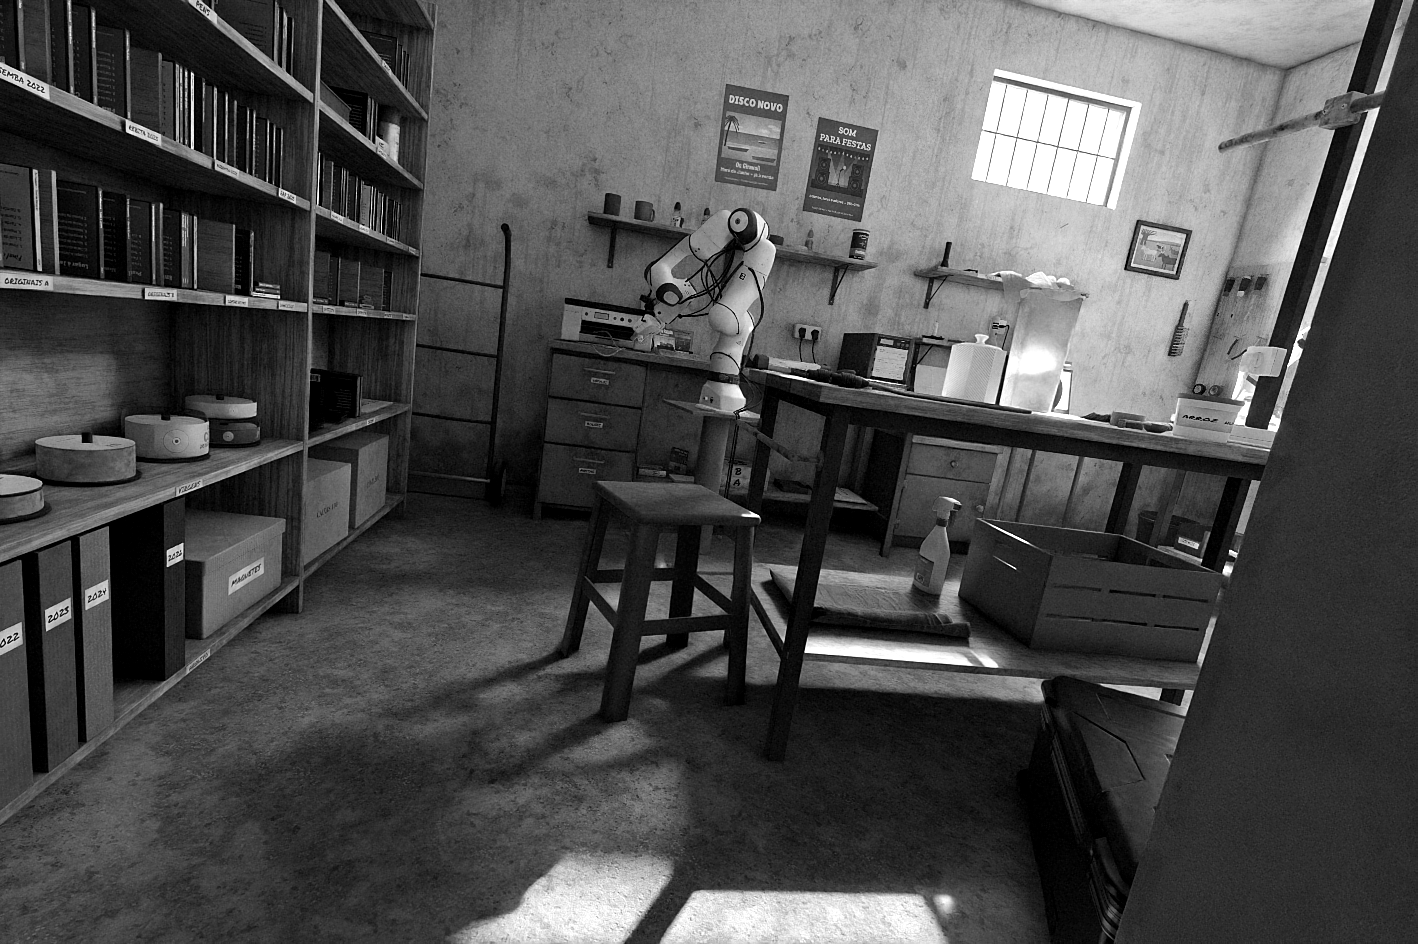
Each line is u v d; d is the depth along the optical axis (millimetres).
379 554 2151
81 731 975
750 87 3086
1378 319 67
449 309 3119
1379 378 66
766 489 3181
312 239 1508
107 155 1132
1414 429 63
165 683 1153
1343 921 64
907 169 3258
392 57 1972
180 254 1106
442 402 3203
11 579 815
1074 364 3592
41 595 864
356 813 1057
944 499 1781
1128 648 1549
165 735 1168
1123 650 1548
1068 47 3236
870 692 1718
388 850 995
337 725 1266
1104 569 1495
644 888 996
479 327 3153
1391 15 1455
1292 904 68
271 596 1527
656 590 2202
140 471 1147
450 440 3246
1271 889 70
